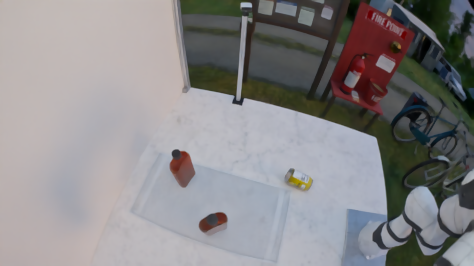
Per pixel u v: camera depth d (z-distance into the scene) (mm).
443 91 3984
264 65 2648
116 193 646
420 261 885
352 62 1461
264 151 826
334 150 840
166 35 690
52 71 260
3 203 147
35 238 236
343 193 704
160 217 631
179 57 872
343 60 1595
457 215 128
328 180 743
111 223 594
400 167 1638
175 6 632
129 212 629
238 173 759
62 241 345
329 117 2042
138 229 596
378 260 491
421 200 295
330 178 749
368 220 610
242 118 939
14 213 178
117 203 648
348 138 891
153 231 599
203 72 2480
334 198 692
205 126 900
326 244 577
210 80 2364
